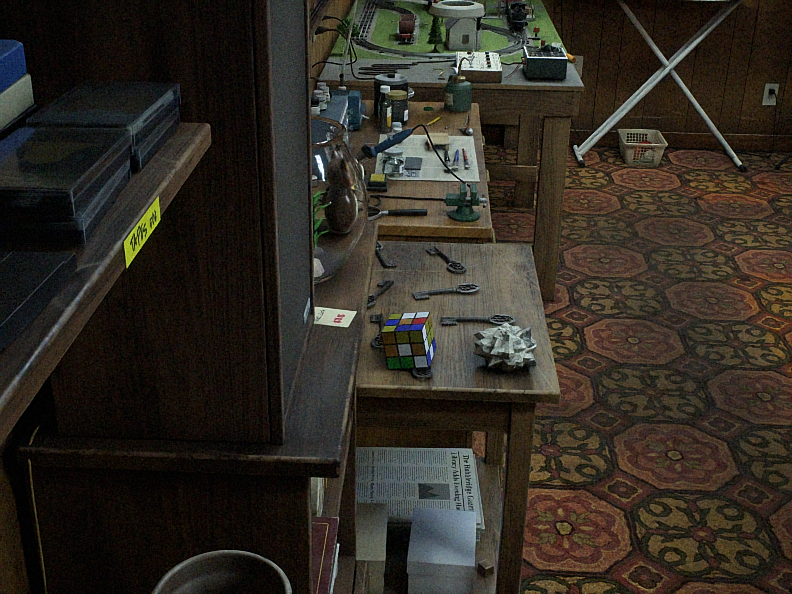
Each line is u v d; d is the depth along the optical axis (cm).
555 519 259.9
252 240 89.9
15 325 46.0
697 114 542.1
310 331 118.8
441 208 244.5
